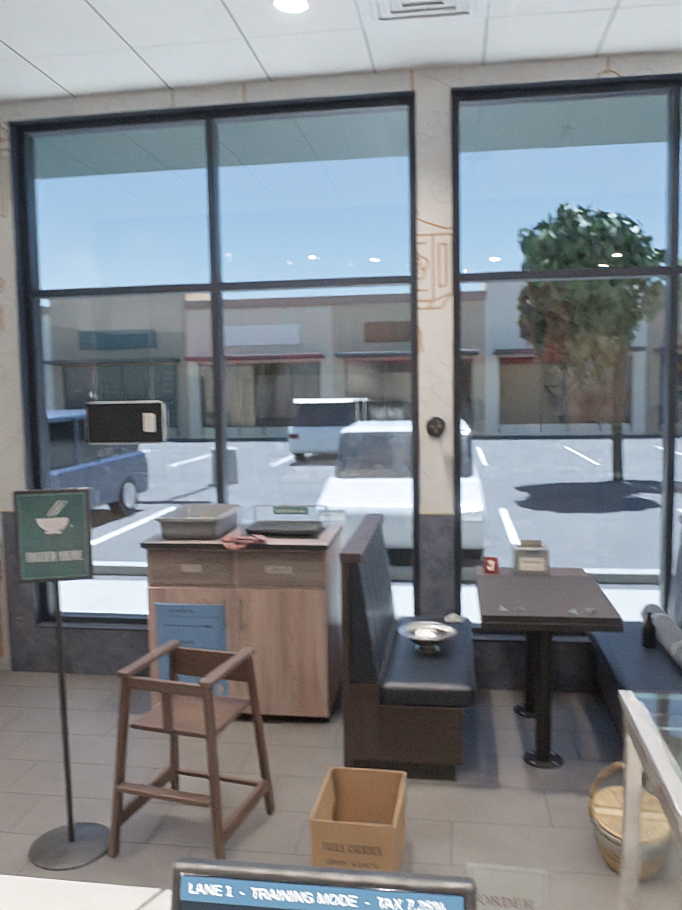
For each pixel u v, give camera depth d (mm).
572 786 3494
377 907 775
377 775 3118
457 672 3681
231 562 4188
